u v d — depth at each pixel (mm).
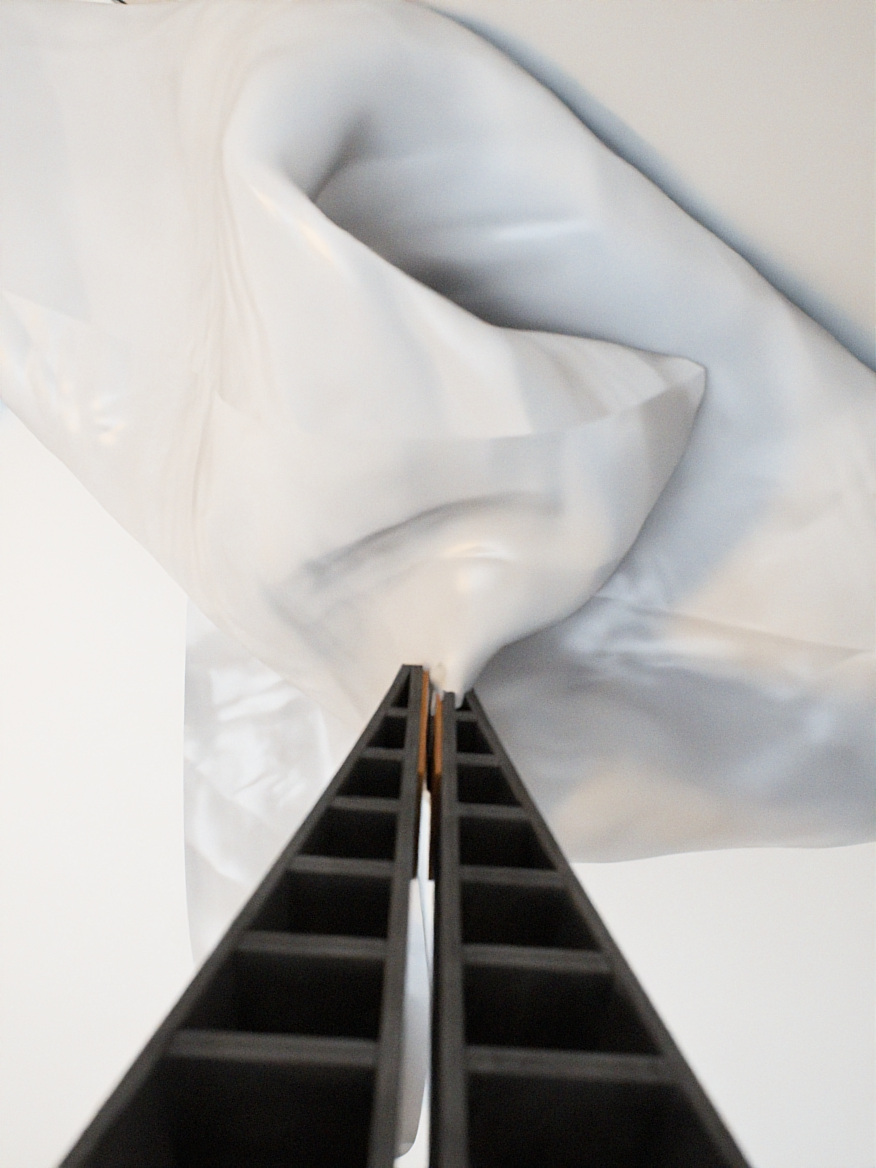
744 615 163
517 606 138
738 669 165
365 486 122
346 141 114
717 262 140
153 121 172
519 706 177
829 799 168
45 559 234
